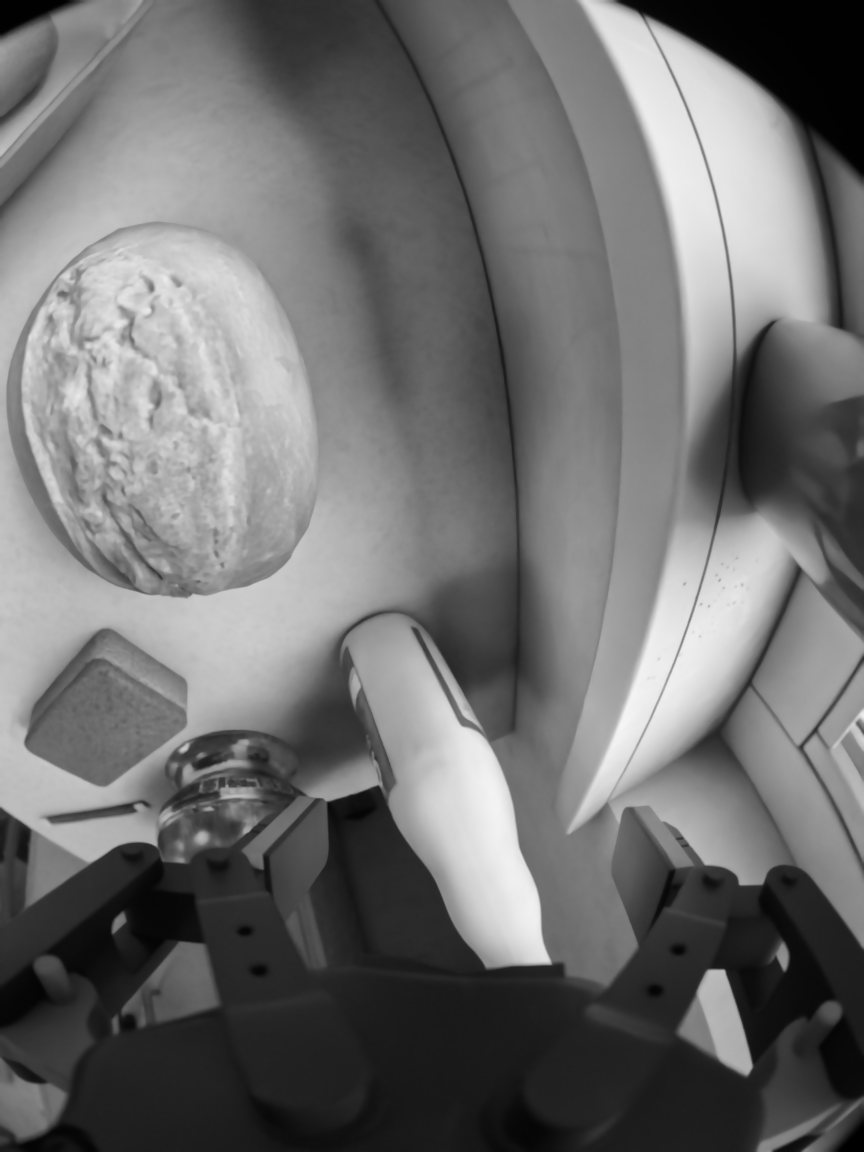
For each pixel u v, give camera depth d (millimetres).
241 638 243
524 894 158
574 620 210
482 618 275
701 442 73
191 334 82
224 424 98
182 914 77
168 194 89
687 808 199
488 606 269
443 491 210
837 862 99
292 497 127
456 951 1065
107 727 219
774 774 164
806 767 135
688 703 166
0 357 112
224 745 289
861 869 78
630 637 127
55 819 314
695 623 122
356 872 1322
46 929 50
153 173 79
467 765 177
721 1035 95
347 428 179
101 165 67
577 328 111
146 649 232
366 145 86
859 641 91
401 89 61
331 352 154
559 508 185
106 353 78
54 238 85
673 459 79
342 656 253
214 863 79
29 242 81
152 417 89
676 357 61
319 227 114
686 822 194
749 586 119
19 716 239
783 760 156
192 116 61
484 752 188
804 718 136
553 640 244
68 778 289
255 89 55
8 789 284
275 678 268
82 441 90
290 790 269
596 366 114
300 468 124
